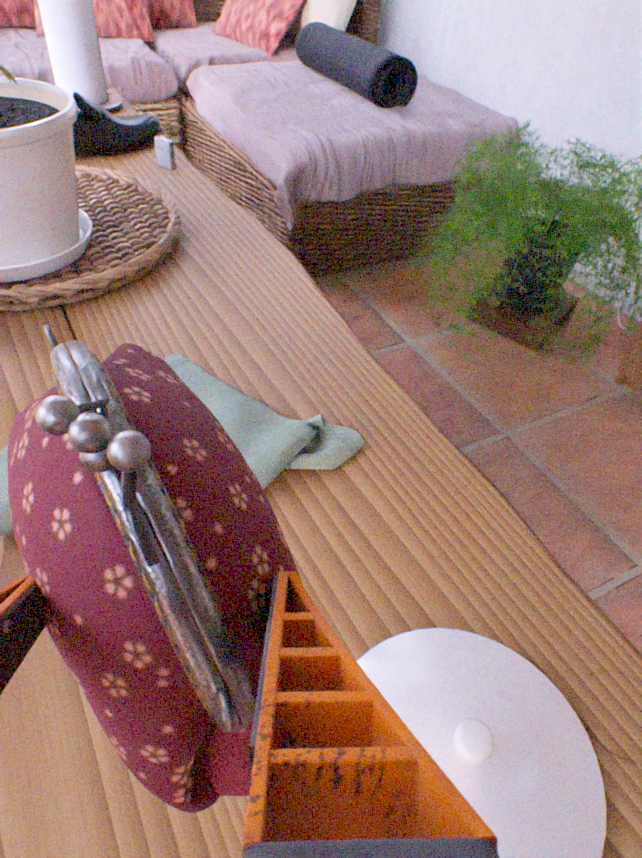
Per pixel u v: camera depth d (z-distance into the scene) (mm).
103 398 124
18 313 762
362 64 1868
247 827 73
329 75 2070
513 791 375
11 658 125
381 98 1880
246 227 989
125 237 901
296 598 133
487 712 409
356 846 70
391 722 91
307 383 700
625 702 448
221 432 160
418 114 1889
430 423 663
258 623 134
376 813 86
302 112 1835
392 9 2510
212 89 2028
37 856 355
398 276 2000
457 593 507
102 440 108
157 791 144
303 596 130
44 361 695
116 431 123
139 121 1207
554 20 1867
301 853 70
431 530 554
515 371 1652
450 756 385
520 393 1582
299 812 86
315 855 69
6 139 658
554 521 1268
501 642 477
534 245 1626
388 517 562
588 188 1398
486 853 70
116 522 120
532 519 1268
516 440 1448
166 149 1120
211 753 153
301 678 110
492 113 1976
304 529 545
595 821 379
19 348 710
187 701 132
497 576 522
